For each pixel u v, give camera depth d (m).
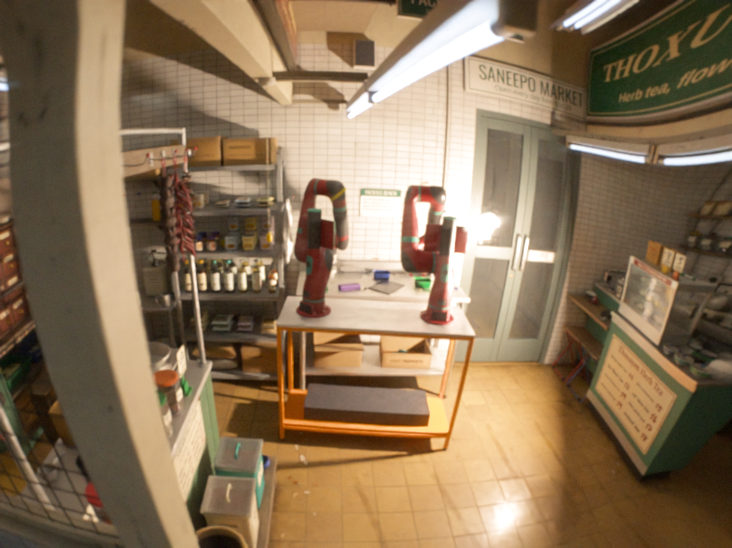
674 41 1.645
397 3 1.507
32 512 0.543
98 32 0.236
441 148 2.701
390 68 0.907
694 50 1.568
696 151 1.252
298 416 2.656
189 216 1.340
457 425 2.758
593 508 1.873
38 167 0.261
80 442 0.387
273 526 2.019
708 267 2.619
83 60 0.230
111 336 0.338
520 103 2.476
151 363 1.650
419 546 1.868
